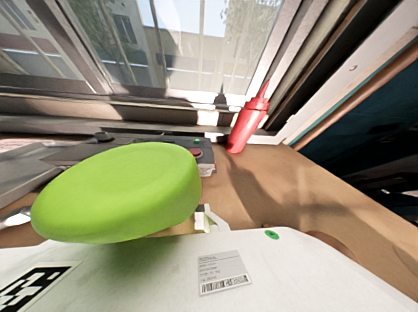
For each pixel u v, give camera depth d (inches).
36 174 6.00
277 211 5.31
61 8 7.65
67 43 8.38
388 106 17.74
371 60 5.98
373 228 4.96
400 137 23.00
